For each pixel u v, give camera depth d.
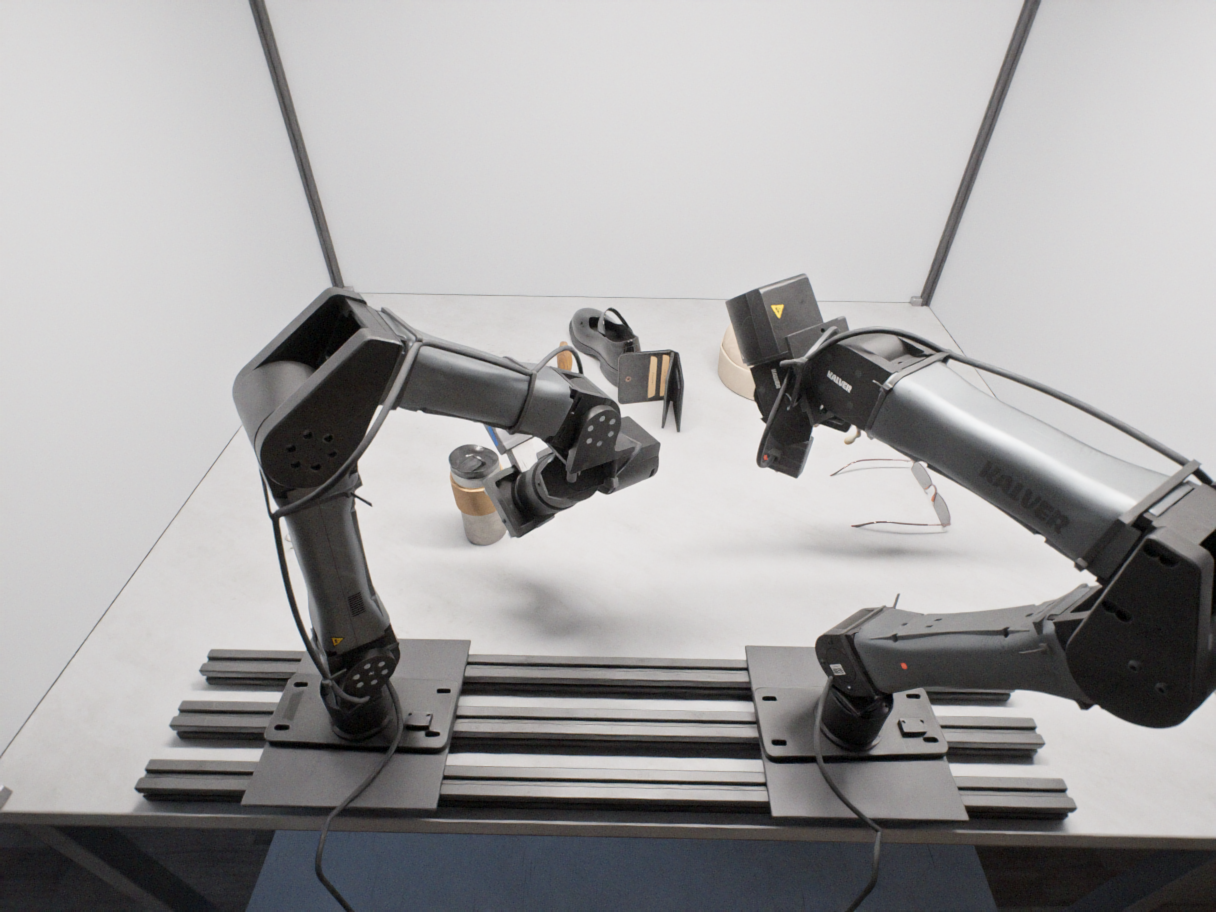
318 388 0.408
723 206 1.345
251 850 1.413
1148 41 0.868
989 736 0.682
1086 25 0.985
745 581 0.871
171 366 0.936
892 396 0.448
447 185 1.326
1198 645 0.329
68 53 0.752
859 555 0.908
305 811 0.647
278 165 1.218
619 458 0.649
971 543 0.927
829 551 0.913
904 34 1.143
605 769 0.651
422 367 0.460
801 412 0.549
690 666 0.740
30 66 0.704
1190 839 0.643
